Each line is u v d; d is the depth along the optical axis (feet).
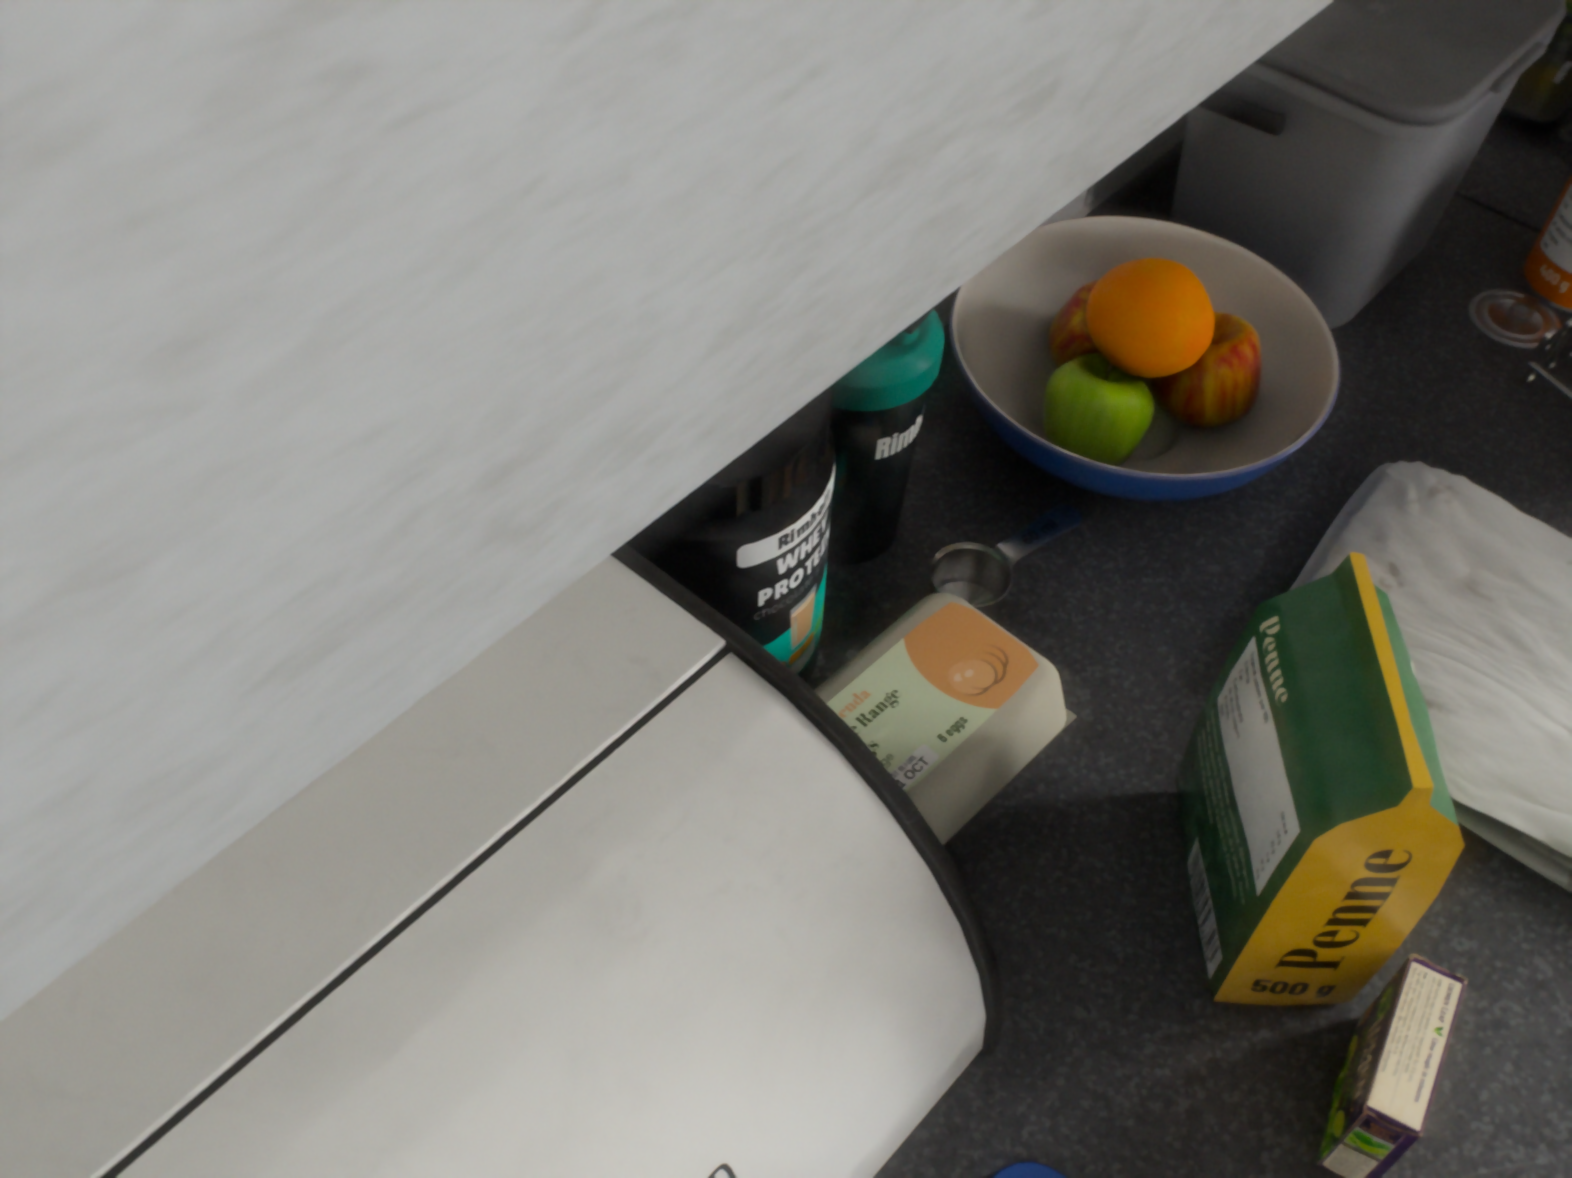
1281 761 2.209
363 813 2.003
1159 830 2.720
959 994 2.244
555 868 1.980
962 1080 2.419
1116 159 1.143
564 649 2.183
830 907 2.083
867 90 0.829
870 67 0.818
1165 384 3.177
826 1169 2.120
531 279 0.700
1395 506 3.127
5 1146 1.717
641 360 0.806
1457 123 3.096
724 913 2.013
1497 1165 2.360
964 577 3.052
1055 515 3.040
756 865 2.051
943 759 2.492
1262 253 3.519
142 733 0.668
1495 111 3.439
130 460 0.578
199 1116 1.757
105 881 0.705
